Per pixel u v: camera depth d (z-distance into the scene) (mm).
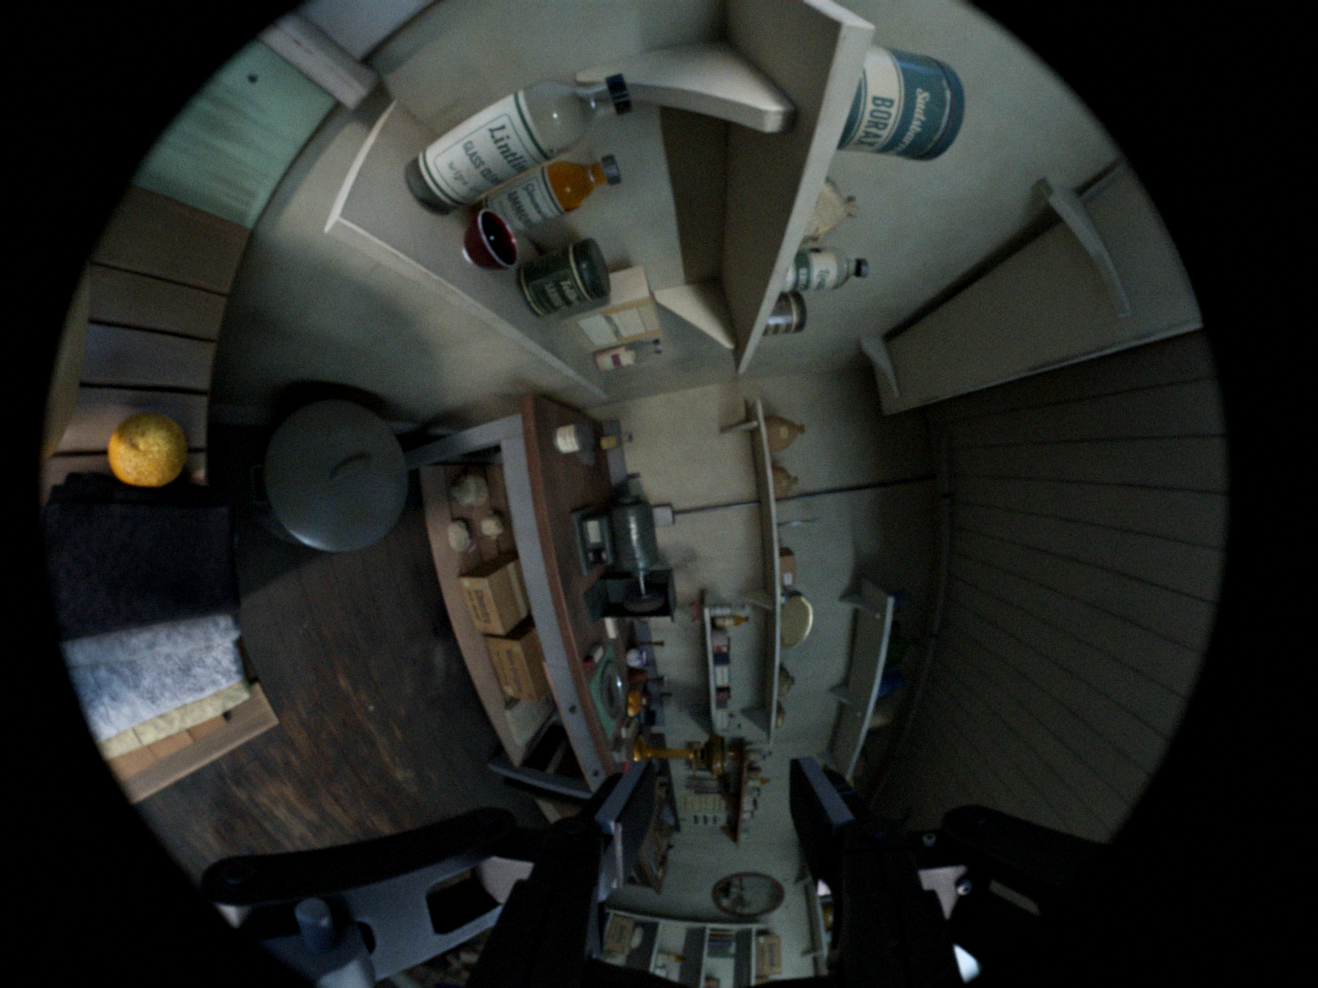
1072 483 325
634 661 1224
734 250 342
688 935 693
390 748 697
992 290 283
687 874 1286
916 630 1132
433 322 467
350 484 513
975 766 469
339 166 105
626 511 939
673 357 925
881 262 382
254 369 306
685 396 1354
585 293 317
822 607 1271
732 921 755
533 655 1234
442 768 875
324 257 203
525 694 1173
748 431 1299
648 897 1089
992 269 276
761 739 1395
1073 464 317
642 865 970
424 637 1074
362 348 449
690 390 1345
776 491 1135
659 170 239
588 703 852
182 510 75
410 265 152
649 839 1051
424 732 882
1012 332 274
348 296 296
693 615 1308
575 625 869
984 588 719
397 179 112
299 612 568
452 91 89
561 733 1639
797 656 1317
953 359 477
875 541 1183
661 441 1400
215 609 83
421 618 1088
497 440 892
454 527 1139
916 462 1095
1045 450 423
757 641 1365
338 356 434
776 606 1120
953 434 889
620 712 1041
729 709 1430
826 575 1258
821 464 1228
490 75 86
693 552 1409
